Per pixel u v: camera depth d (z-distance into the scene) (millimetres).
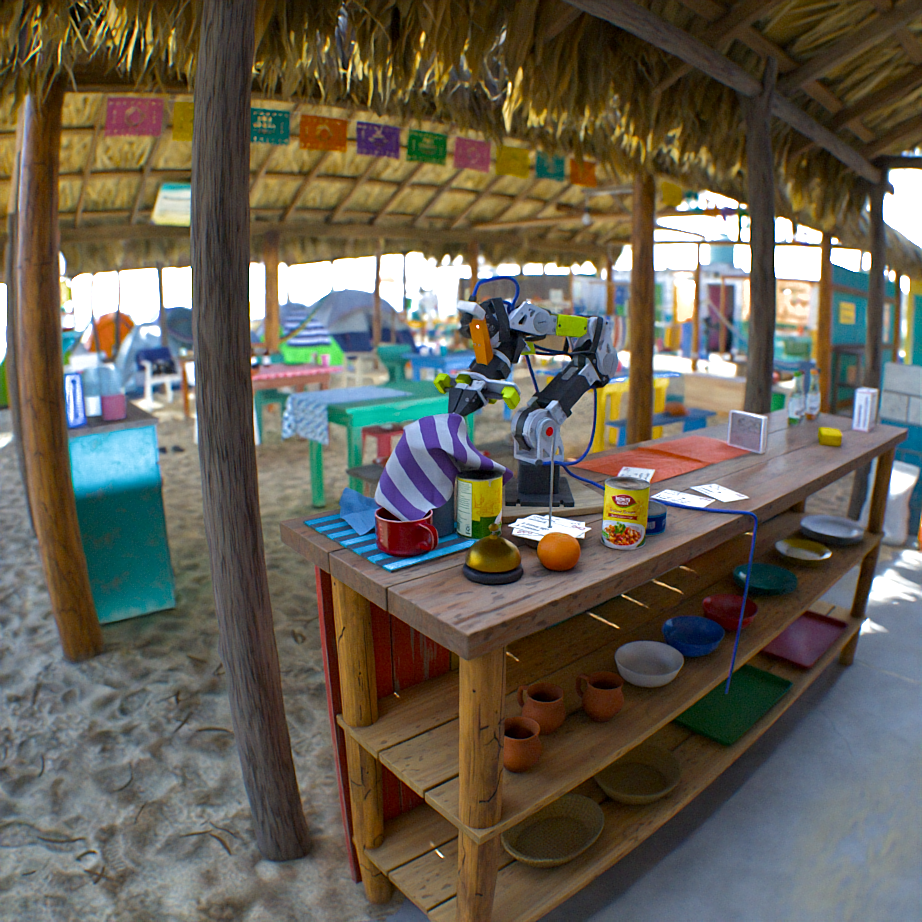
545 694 1239
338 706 1267
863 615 2286
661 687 1348
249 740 1399
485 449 4163
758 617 1635
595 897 1378
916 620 2627
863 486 4016
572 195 10817
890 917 1110
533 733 1112
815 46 2386
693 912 1288
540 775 1086
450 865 1269
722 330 16206
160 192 6967
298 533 1134
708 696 1883
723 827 1577
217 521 1272
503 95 2441
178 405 8772
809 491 1456
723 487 1399
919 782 1580
